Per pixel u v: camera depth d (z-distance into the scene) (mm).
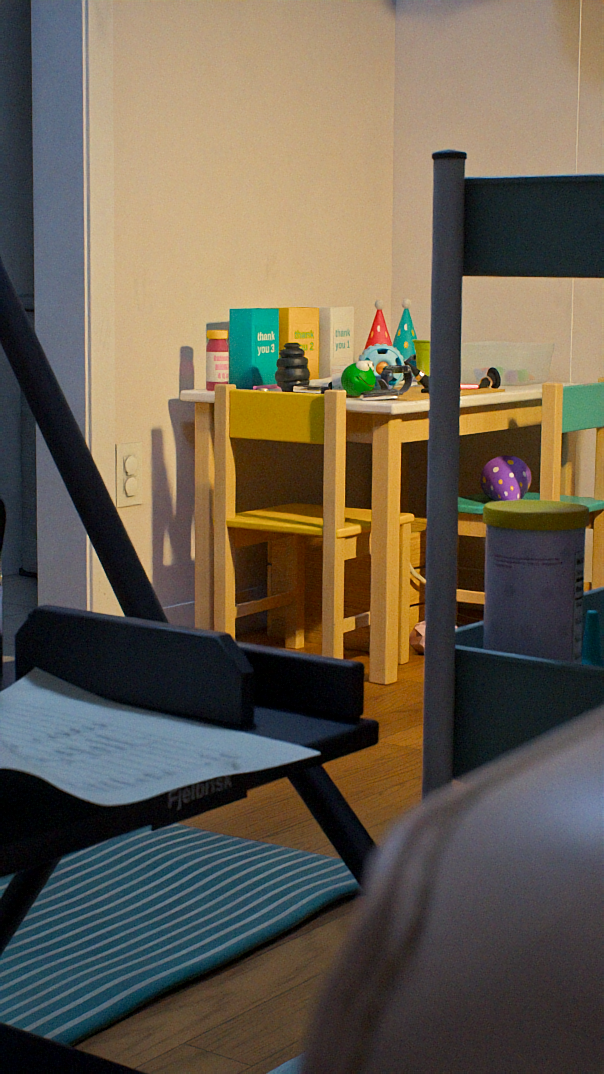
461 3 3882
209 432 3465
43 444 3388
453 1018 167
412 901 181
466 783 208
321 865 2269
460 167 1099
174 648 987
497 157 3871
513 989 166
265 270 3700
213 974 1951
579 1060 160
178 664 986
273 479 3783
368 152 3947
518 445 3915
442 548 1128
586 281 3779
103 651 1018
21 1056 1220
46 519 3404
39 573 3430
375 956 180
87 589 3363
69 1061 1194
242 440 3690
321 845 2385
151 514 3489
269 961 1988
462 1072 165
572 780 185
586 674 1099
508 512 1145
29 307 4273
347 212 3905
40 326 3361
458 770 1165
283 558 3671
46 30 3275
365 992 179
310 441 3246
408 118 3989
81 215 3273
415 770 2741
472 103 3892
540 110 3799
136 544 3462
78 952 1984
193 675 981
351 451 3996
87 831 806
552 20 3761
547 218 1084
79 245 3283
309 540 3628
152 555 3502
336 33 3818
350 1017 179
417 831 194
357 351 3981
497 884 174
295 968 1969
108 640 1015
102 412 3339
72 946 2002
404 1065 170
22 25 4284
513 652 1156
